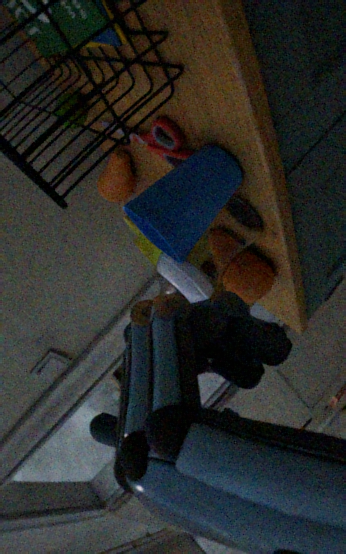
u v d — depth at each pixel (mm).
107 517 1875
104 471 1772
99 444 2655
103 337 906
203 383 1807
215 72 213
